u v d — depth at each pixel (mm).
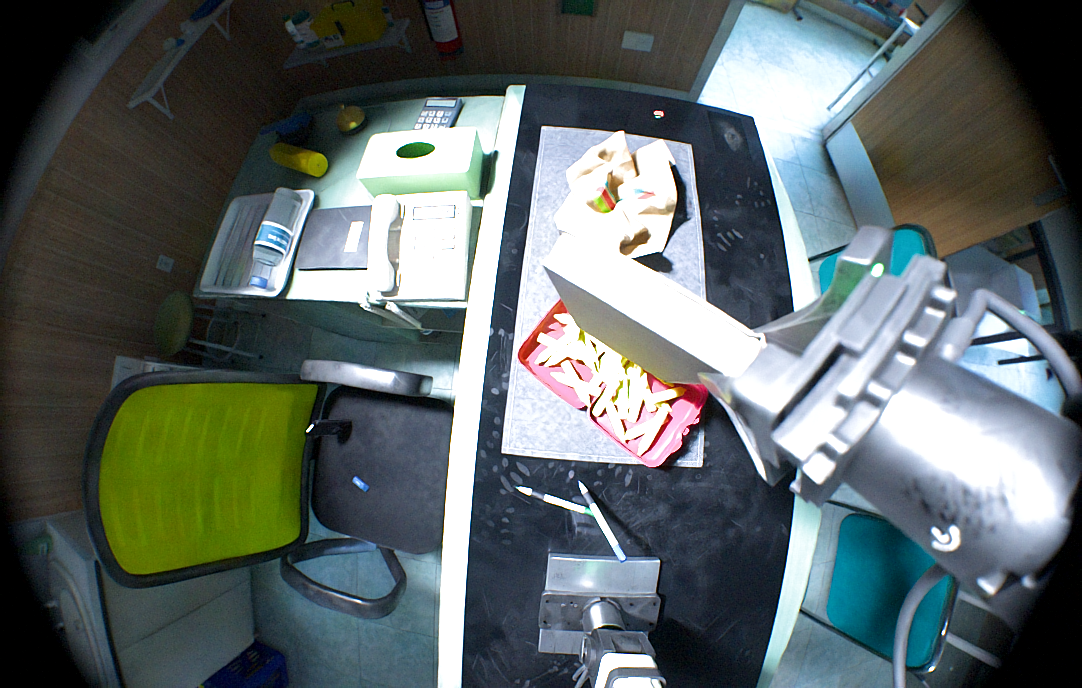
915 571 389
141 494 321
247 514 518
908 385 56
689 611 398
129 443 310
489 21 1091
